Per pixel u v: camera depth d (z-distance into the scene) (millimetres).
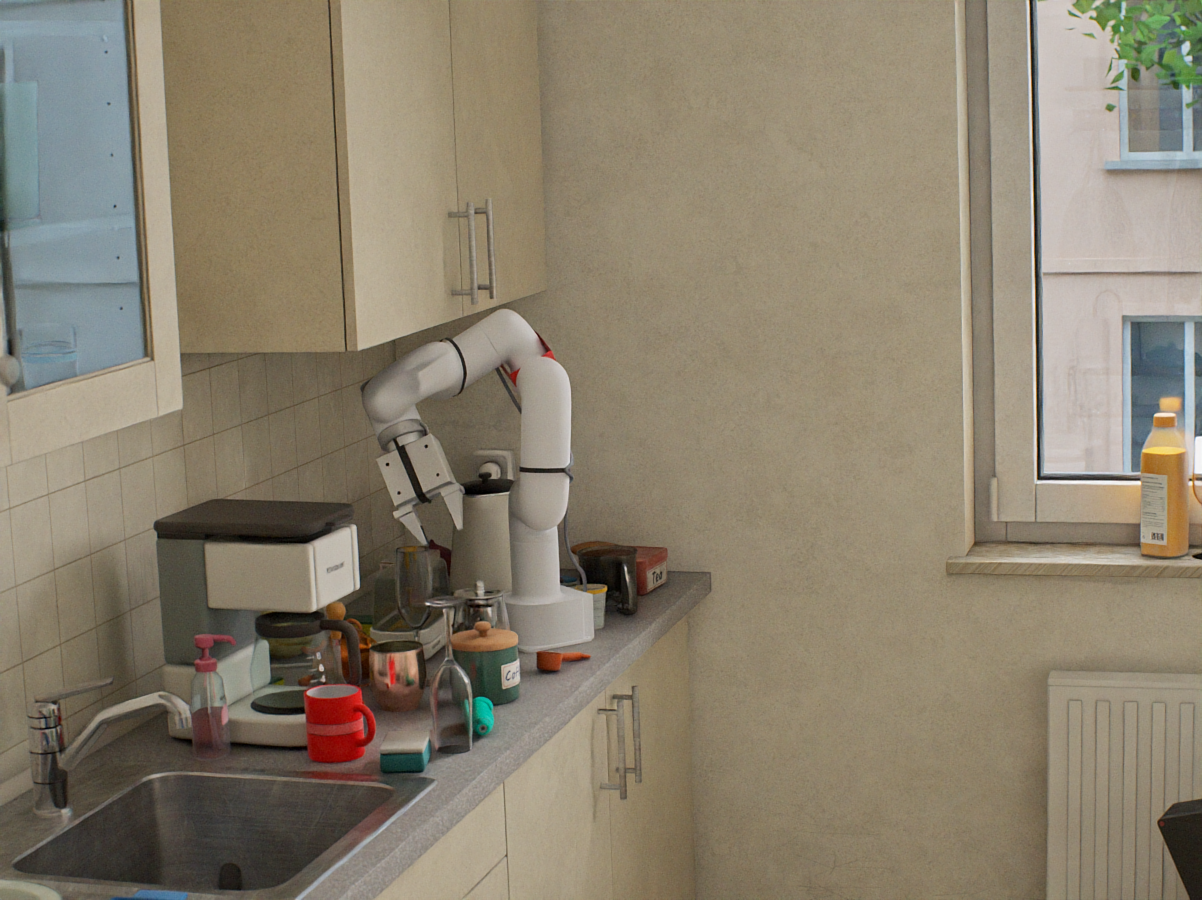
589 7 4353
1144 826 4217
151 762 3322
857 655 4416
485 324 3862
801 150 4286
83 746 3064
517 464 4545
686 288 4391
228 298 3564
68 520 3355
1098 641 4281
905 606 4374
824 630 4426
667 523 4479
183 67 3522
